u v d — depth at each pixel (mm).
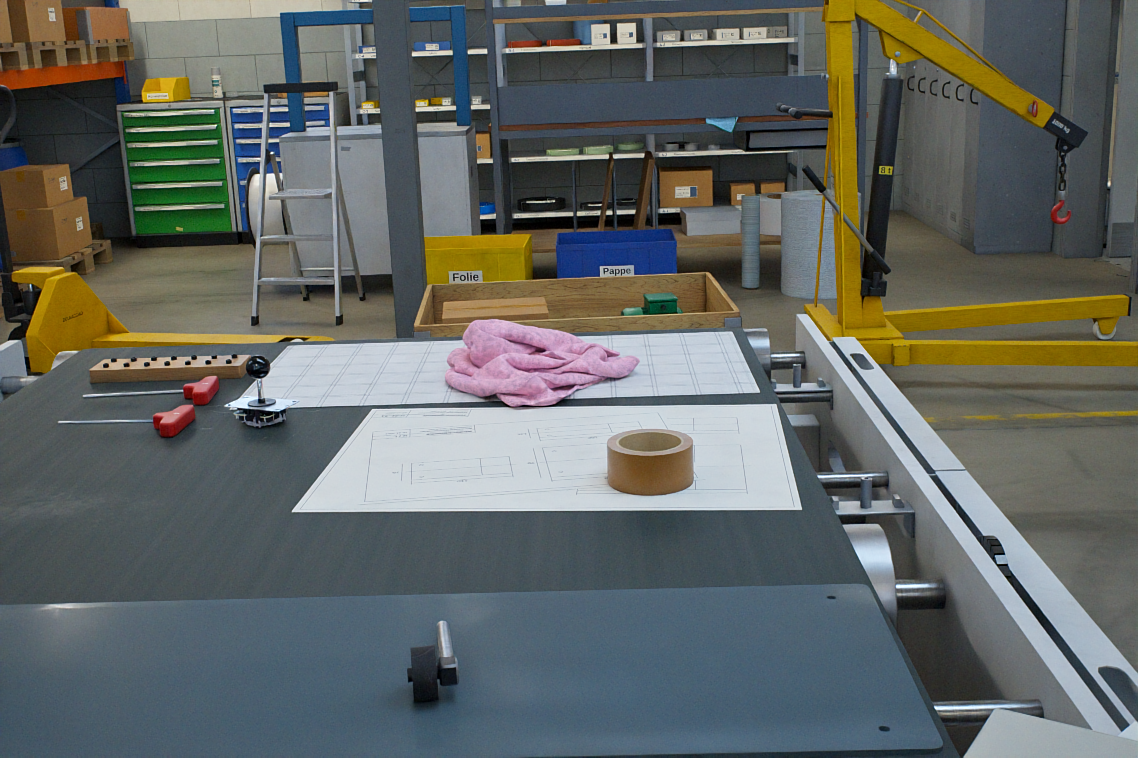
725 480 1588
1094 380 4991
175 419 1853
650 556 1374
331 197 6635
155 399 2040
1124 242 7322
